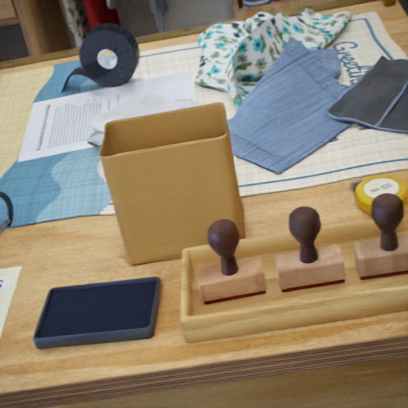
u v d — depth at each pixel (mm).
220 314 634
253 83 1026
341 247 708
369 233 706
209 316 635
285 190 811
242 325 639
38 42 2407
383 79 962
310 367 630
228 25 1165
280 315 634
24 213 868
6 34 2832
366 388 694
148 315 674
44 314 702
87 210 848
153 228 729
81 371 646
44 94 1135
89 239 805
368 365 679
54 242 812
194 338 646
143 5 2779
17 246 819
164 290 713
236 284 665
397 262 654
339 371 683
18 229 846
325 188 802
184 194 709
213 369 631
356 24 1135
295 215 639
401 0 2777
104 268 758
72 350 669
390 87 939
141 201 713
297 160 851
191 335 644
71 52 1252
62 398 647
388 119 888
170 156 688
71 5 2340
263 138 895
